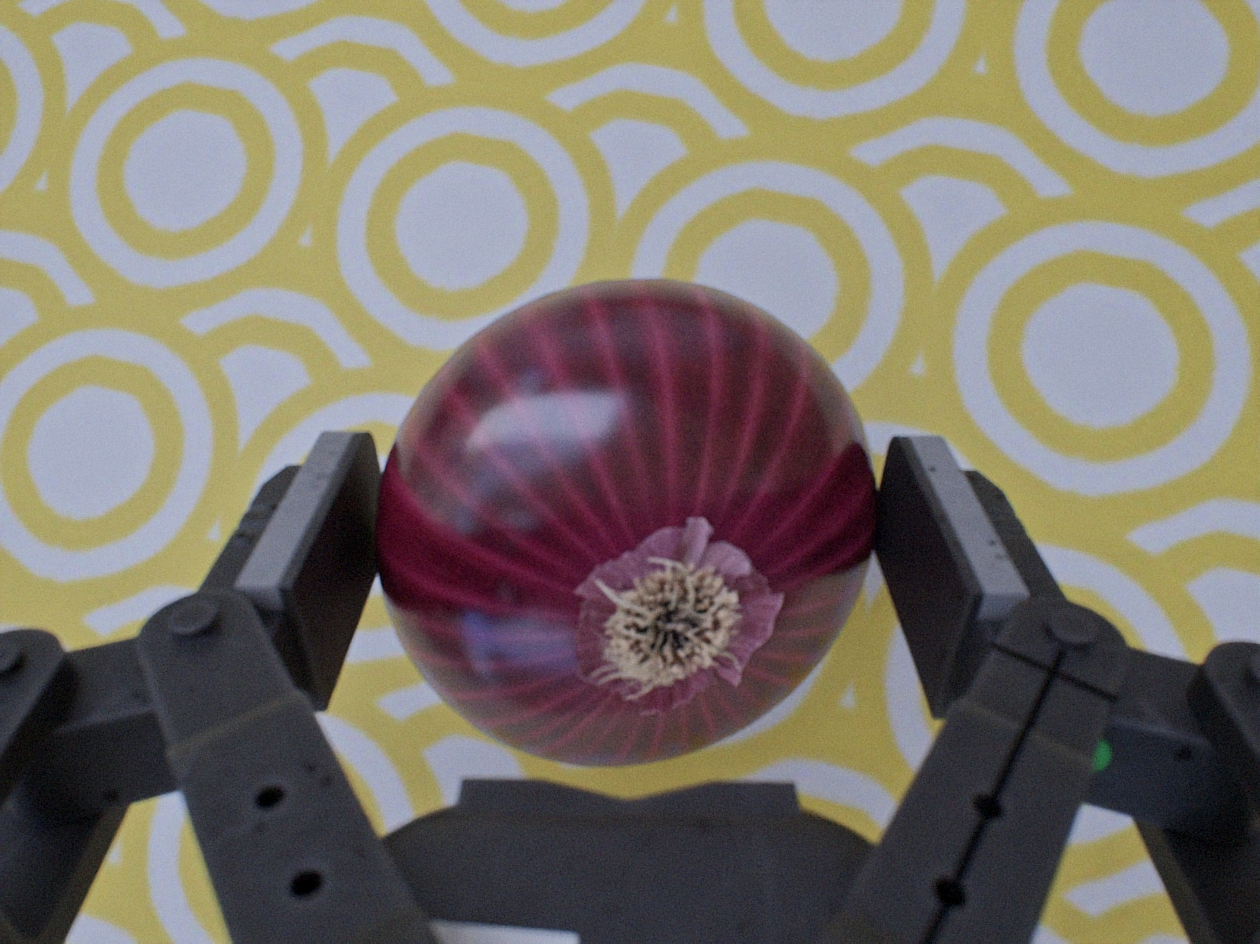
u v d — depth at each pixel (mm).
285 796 71
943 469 120
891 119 180
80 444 186
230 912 63
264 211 191
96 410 187
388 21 195
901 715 162
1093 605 161
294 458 181
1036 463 166
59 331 191
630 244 181
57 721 89
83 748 91
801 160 180
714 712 129
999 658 90
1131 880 154
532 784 80
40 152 199
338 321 185
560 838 74
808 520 121
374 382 182
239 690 86
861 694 163
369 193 189
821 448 121
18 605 182
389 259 186
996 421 168
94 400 188
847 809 160
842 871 72
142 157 196
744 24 186
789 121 182
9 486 186
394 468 120
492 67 191
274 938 61
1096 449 166
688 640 120
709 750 164
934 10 183
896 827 68
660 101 186
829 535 124
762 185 180
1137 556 162
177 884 170
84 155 197
